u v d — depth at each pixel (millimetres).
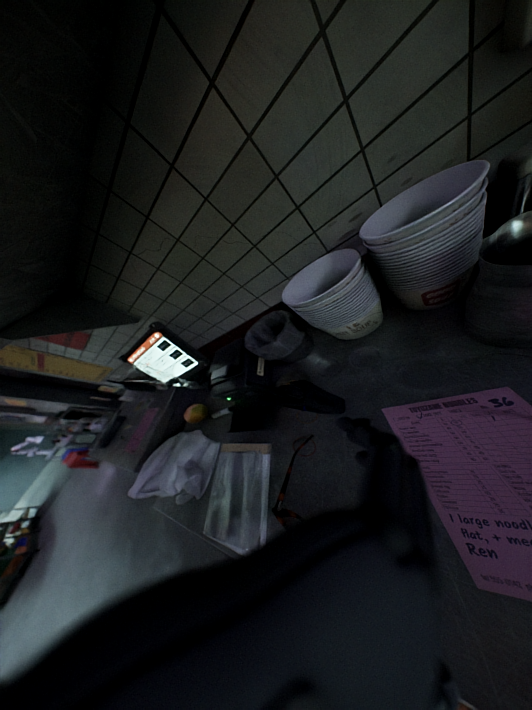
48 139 177
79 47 147
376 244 213
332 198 263
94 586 1597
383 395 268
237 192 260
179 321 545
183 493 425
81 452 3563
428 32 156
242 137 213
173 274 391
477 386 209
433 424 214
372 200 264
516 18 144
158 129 209
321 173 239
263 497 285
